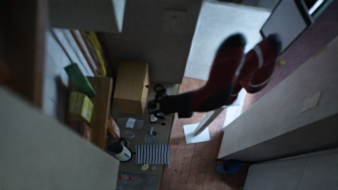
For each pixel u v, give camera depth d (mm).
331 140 895
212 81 347
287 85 903
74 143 237
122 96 788
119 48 721
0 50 232
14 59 233
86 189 309
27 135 152
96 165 337
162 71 841
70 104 476
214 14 1059
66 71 460
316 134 833
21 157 150
